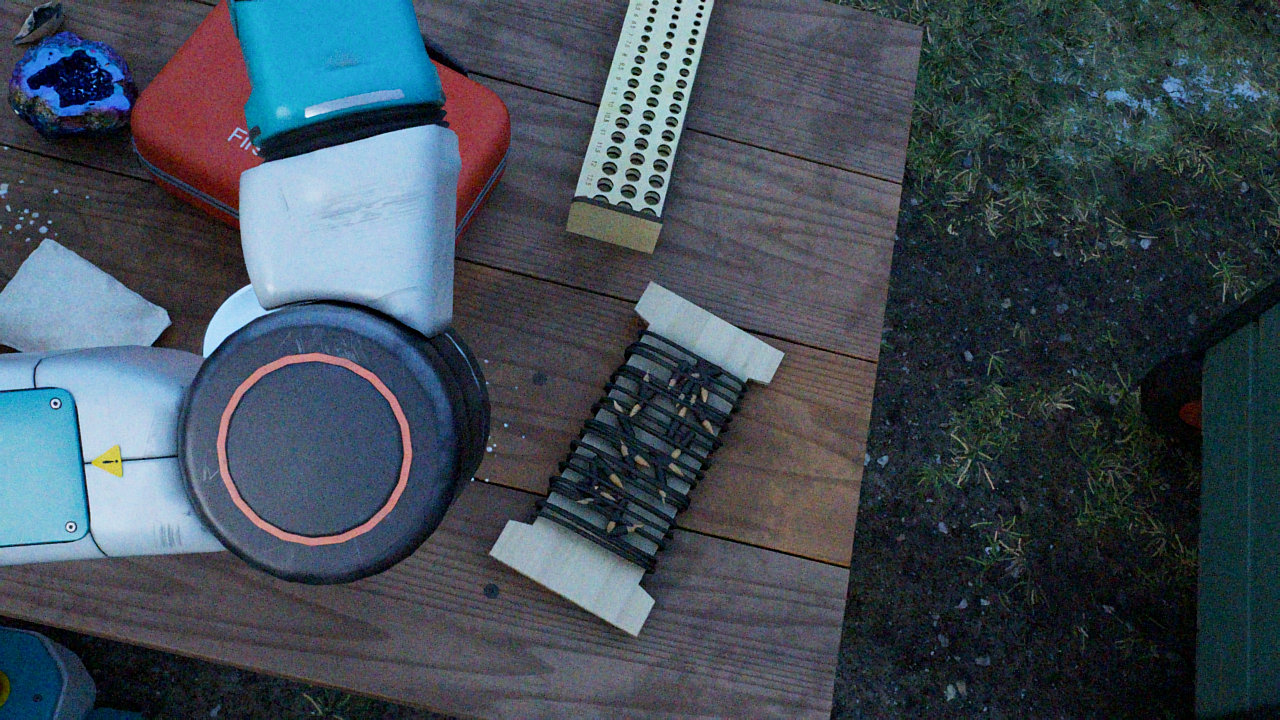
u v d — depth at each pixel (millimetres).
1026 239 2023
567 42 1114
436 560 926
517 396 984
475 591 922
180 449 423
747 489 985
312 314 418
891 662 1730
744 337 1015
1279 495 1379
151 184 1001
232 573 900
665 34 1091
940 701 1721
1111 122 2138
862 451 1012
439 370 425
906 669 1730
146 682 1571
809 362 1034
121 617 877
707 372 988
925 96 2097
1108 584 1824
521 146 1067
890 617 1754
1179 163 2128
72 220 980
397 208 424
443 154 439
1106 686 1766
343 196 423
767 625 947
